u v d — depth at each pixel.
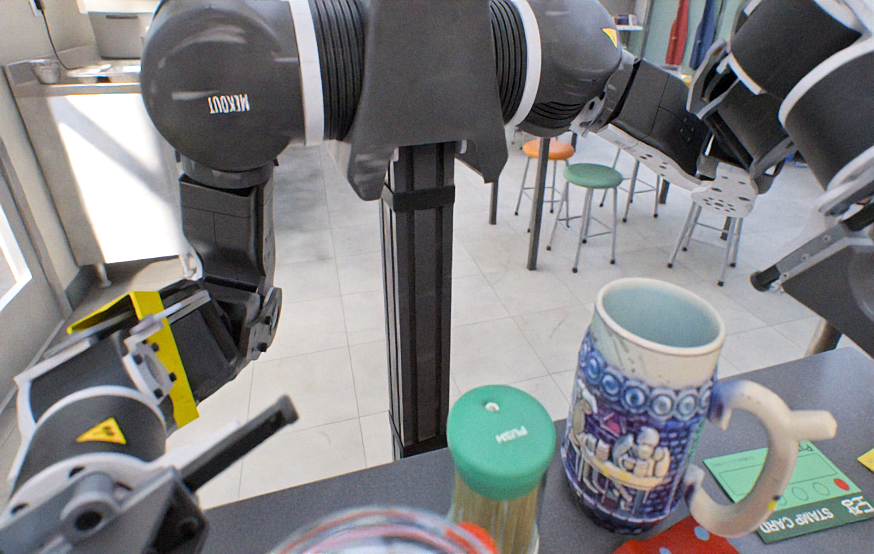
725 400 0.235
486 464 0.213
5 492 1.394
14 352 1.776
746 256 2.769
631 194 3.109
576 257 2.542
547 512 0.301
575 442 0.279
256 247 0.411
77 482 0.172
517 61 0.384
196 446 0.196
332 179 3.806
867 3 0.241
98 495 0.164
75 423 0.198
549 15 0.402
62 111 1.982
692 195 0.489
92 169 2.105
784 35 0.264
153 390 0.251
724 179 0.415
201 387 0.324
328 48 0.324
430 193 0.419
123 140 2.093
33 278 1.940
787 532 0.290
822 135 0.245
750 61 0.281
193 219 0.373
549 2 0.409
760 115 0.334
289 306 2.248
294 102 0.330
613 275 2.552
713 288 2.453
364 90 0.338
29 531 0.168
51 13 2.297
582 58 0.399
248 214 0.374
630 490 0.262
